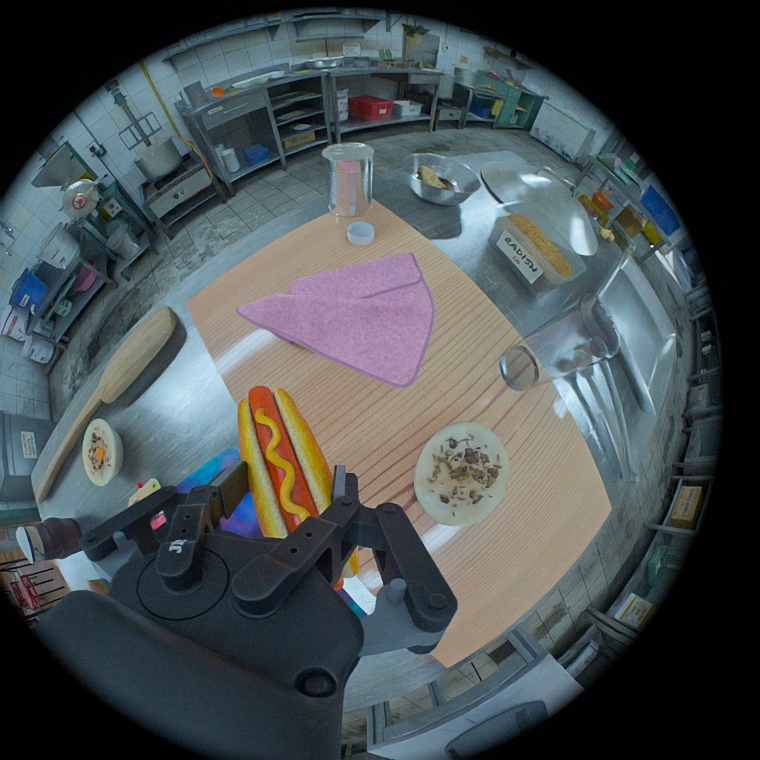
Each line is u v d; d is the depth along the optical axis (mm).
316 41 611
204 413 295
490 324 288
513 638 239
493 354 280
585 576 765
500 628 198
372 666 206
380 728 178
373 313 289
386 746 125
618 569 704
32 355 1093
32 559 133
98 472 254
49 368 1318
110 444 260
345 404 281
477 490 222
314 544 68
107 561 52
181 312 331
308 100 1098
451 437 232
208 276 341
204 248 1402
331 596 53
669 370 203
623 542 753
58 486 291
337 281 311
